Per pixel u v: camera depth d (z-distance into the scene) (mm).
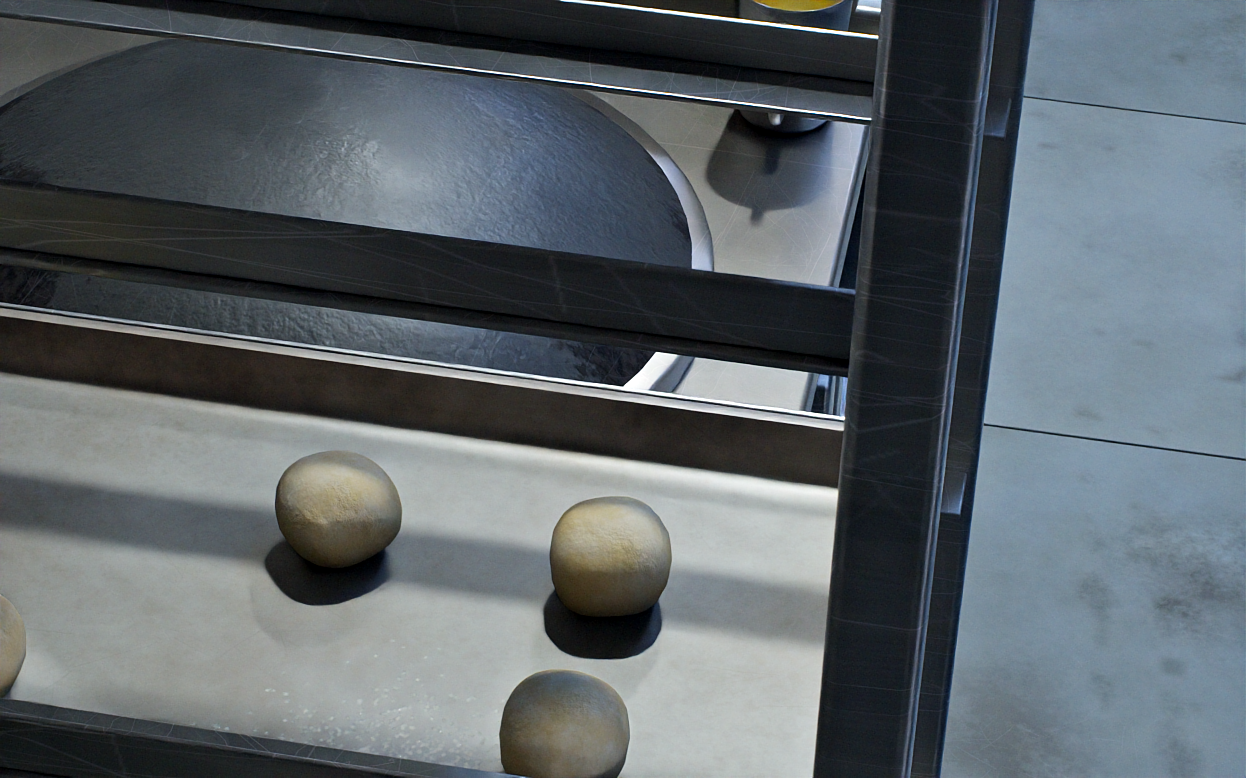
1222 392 3137
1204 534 2962
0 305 1386
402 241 794
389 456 1342
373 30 1264
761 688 1236
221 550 1290
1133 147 3485
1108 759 2718
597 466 1341
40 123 1787
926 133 722
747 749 1209
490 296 800
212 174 1705
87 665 1233
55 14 1265
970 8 701
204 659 1238
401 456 1342
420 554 1292
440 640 1251
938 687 1421
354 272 803
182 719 1211
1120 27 3687
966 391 1325
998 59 1231
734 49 1247
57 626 1250
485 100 1802
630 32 1251
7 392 1368
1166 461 3047
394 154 1728
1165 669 2812
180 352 1364
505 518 1312
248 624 1255
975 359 1315
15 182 806
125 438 1345
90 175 1722
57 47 1987
